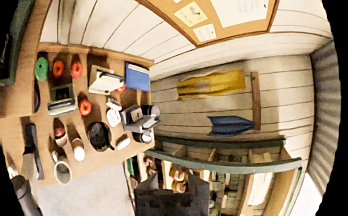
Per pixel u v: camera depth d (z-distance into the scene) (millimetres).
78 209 697
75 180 795
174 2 257
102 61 491
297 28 187
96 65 463
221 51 650
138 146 661
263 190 472
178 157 811
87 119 415
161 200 118
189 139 1174
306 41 205
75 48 324
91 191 937
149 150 992
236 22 323
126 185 1403
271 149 640
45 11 65
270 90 657
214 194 943
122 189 1333
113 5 234
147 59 691
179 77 1220
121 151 557
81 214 704
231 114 897
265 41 430
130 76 607
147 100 754
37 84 194
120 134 564
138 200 127
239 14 276
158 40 490
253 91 750
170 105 1312
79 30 263
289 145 508
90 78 404
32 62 64
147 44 511
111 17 277
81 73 368
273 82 633
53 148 248
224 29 384
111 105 475
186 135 1185
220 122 905
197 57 756
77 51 351
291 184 252
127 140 568
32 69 66
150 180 166
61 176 235
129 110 573
